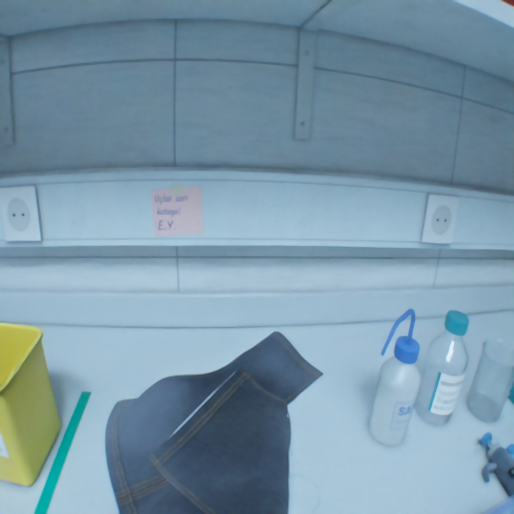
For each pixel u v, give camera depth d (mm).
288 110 582
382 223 620
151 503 339
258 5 431
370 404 512
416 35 469
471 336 682
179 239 577
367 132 612
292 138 598
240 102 567
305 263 678
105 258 618
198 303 654
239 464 398
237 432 440
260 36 536
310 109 580
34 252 591
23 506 306
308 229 604
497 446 391
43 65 491
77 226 543
